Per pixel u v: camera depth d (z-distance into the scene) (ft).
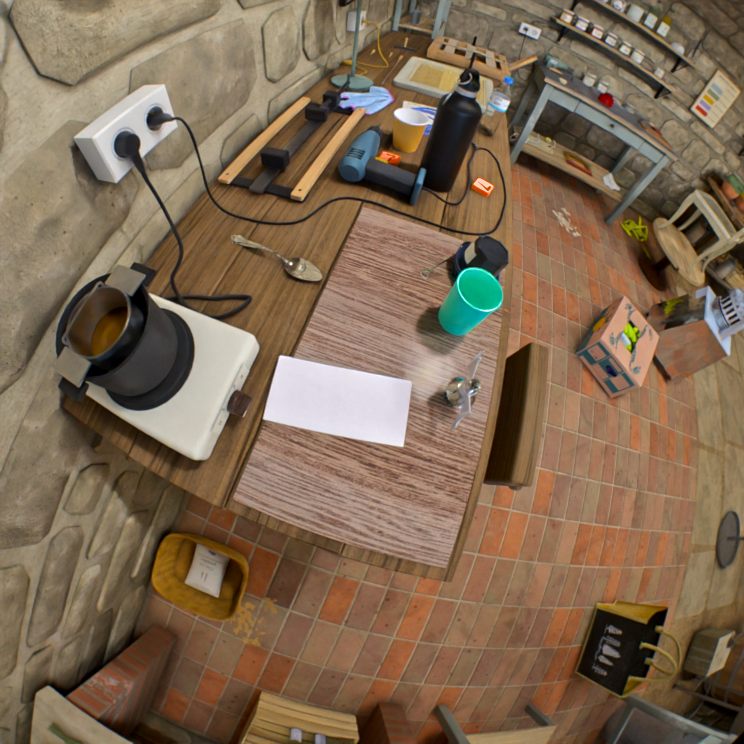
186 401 1.211
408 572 1.116
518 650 2.631
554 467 3.946
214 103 1.764
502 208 2.139
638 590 2.801
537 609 2.943
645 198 6.664
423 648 2.772
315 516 1.211
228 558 3.197
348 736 1.761
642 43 3.329
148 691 1.823
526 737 1.405
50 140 0.870
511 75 5.952
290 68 2.402
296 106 2.529
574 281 5.579
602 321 4.732
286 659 2.655
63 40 0.633
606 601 2.820
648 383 4.620
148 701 1.826
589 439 4.135
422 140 2.473
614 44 3.633
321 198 2.035
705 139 3.999
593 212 6.817
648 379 4.672
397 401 1.443
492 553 3.400
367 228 1.918
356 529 1.193
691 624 2.056
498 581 3.203
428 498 1.262
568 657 2.425
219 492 1.235
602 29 3.489
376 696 2.395
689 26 2.163
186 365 1.259
